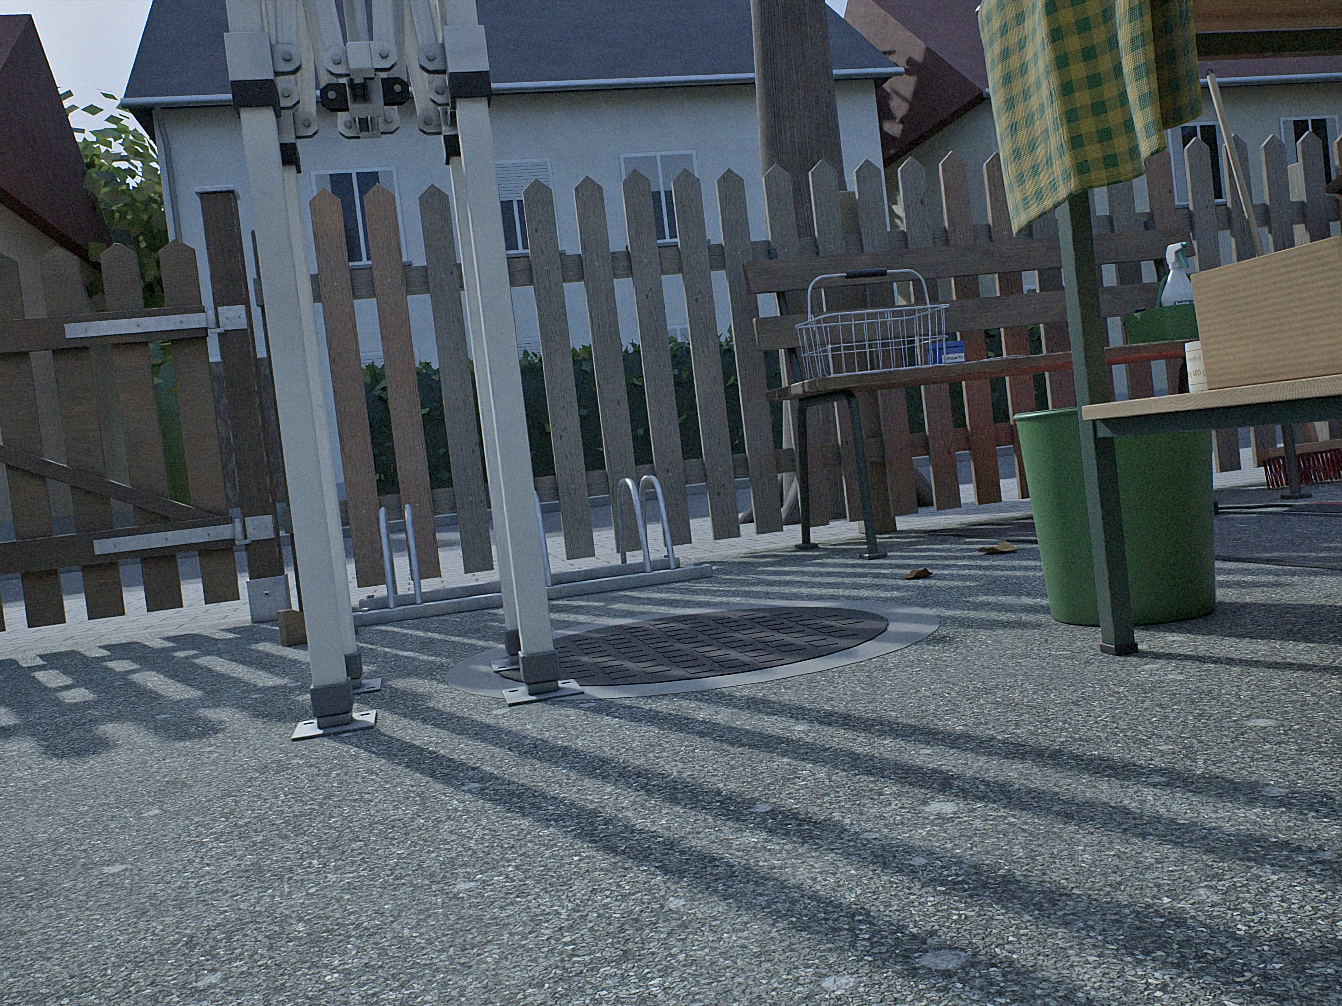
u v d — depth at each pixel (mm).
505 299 1505
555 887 816
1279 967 585
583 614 2326
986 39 1217
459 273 3087
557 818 978
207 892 893
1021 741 1048
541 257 3116
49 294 2846
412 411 3042
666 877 811
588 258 3145
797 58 4436
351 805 1095
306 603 1451
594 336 3150
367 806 1085
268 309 1439
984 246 3285
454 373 3066
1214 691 1145
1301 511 2670
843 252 3311
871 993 608
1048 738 1047
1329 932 616
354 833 1003
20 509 2835
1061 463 1552
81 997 721
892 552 2831
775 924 710
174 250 2911
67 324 2826
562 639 2004
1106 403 1295
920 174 3364
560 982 664
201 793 1210
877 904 722
